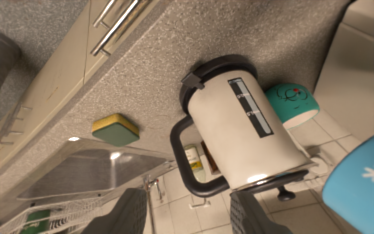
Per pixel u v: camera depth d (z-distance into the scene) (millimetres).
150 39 209
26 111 742
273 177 185
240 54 279
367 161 101
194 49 242
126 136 344
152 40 211
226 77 255
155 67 249
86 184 729
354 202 105
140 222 81
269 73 353
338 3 254
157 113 358
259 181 190
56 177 652
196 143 601
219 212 634
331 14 267
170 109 360
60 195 641
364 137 404
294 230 497
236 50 268
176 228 719
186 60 255
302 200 506
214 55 264
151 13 207
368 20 232
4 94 1152
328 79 380
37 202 636
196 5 191
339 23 290
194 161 544
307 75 411
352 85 326
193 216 691
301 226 491
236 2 202
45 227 645
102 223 60
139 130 398
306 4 237
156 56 233
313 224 479
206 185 242
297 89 348
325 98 443
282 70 359
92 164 793
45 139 321
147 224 819
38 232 622
